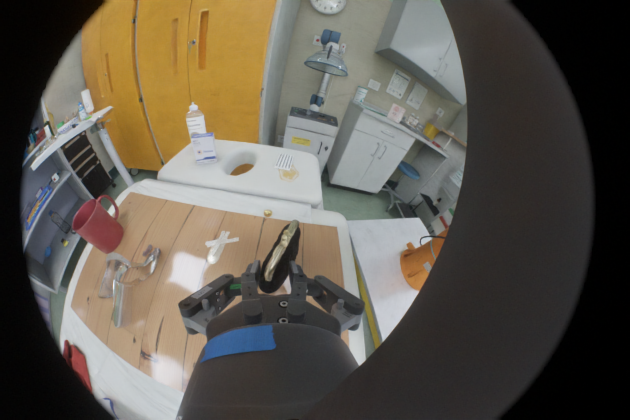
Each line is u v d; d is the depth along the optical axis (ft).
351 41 2.390
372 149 3.759
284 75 3.234
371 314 0.954
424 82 2.861
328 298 0.346
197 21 0.750
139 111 1.579
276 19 1.064
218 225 0.855
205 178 1.106
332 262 0.886
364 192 5.398
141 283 0.439
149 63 0.955
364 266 1.191
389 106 3.789
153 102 1.571
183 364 0.284
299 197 1.239
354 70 3.057
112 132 1.604
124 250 0.485
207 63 1.373
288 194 1.226
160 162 2.749
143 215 0.690
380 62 2.749
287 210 1.095
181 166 1.128
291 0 1.075
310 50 2.673
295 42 2.483
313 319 0.235
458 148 3.167
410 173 4.255
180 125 2.122
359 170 4.357
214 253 0.718
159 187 0.894
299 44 2.533
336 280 0.807
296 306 0.242
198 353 0.356
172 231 0.716
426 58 1.815
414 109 3.698
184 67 1.300
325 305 0.353
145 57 0.822
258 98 1.989
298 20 1.973
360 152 3.861
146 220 0.680
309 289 0.401
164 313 0.410
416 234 1.656
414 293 1.069
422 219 4.649
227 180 1.155
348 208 4.669
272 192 1.199
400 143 3.520
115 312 0.204
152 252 0.549
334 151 4.821
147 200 0.774
